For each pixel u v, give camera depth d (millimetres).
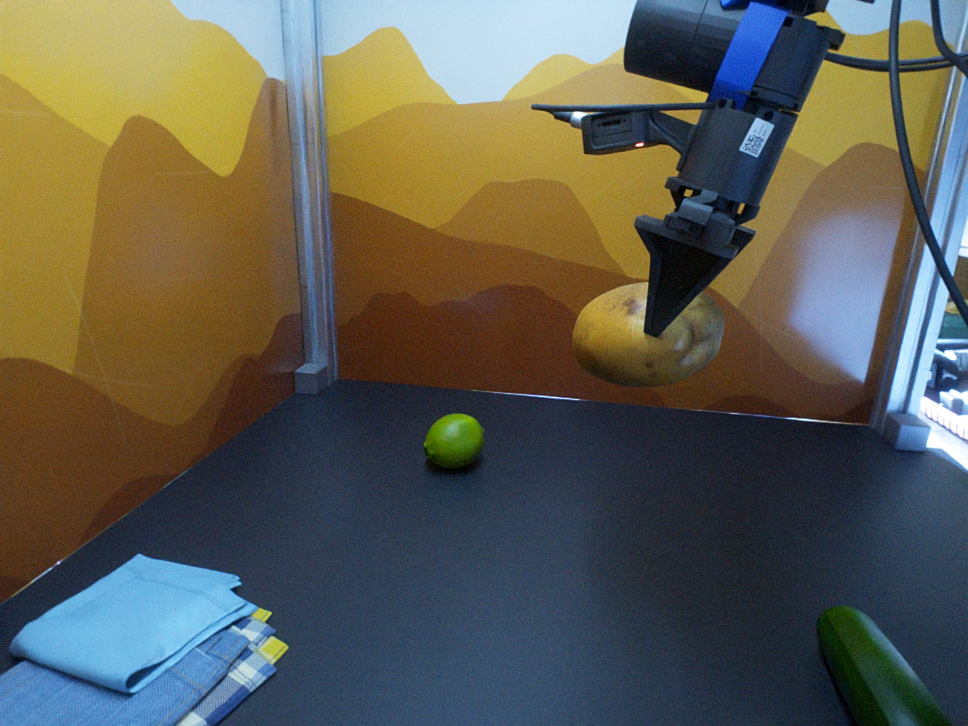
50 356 502
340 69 851
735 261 825
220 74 691
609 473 701
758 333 846
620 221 838
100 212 541
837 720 391
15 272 466
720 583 518
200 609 445
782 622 475
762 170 382
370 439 774
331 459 719
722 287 838
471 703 397
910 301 764
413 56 828
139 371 602
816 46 353
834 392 849
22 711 363
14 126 456
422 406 883
